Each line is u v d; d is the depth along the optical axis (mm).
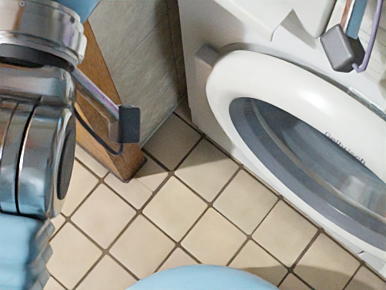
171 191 1379
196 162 1395
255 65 793
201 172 1389
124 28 938
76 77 418
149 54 1091
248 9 654
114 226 1362
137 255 1345
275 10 653
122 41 962
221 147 1403
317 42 690
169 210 1368
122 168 1296
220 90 892
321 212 1080
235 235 1351
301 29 692
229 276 1101
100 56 856
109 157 1198
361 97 738
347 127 719
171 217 1364
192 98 1224
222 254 1342
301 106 745
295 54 752
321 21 637
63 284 1332
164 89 1288
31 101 374
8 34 358
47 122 354
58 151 350
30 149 346
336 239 1345
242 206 1367
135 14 938
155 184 1384
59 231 1362
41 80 367
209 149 1402
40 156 346
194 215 1365
